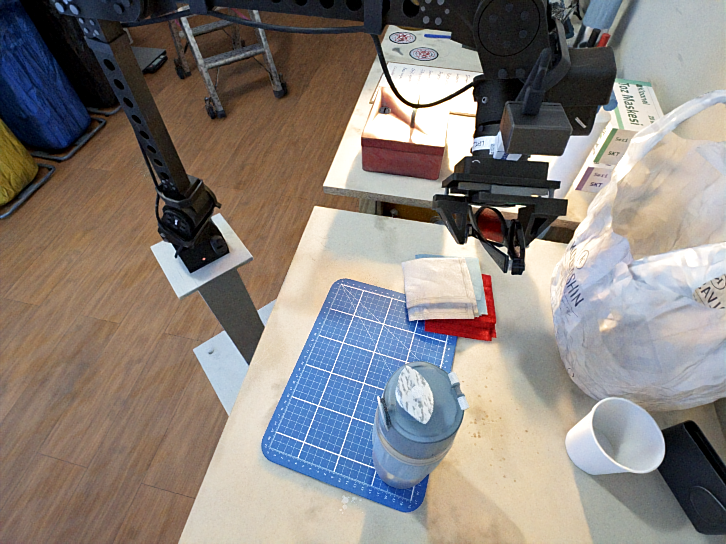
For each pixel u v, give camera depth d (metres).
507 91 0.363
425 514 0.446
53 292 1.543
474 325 0.588
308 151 2.074
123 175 1.976
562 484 0.463
